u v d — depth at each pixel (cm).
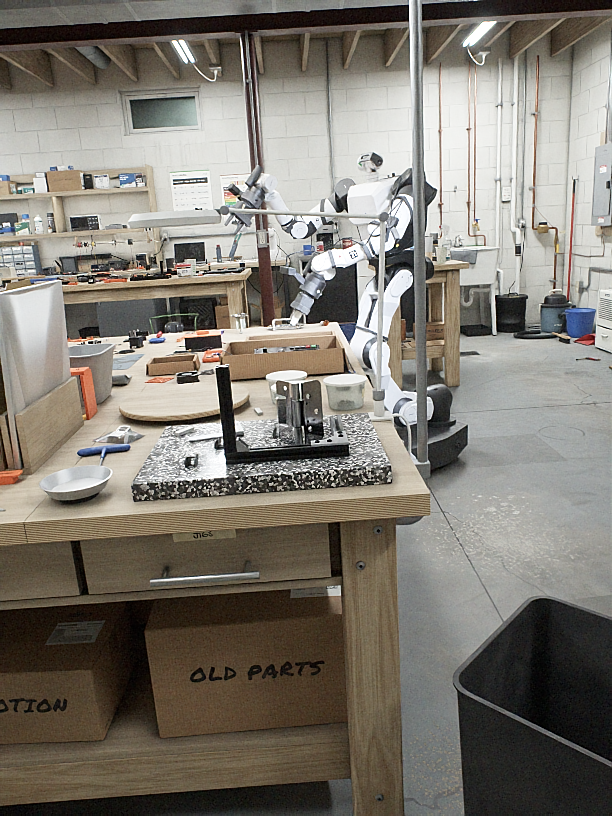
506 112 637.7
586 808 74.2
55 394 126.5
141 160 638.5
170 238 659.0
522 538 235.5
